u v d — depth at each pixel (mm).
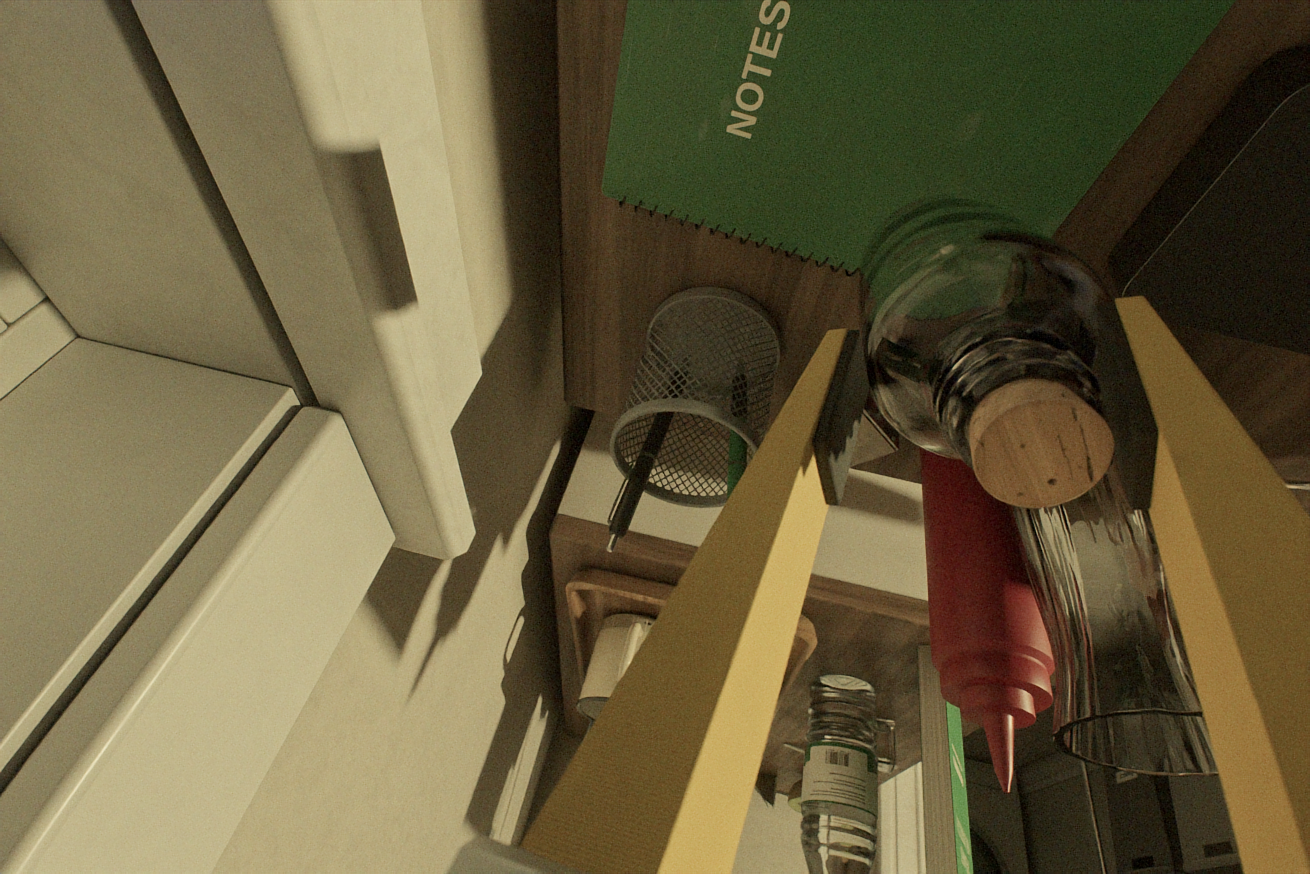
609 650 564
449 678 418
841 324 369
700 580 71
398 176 200
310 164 134
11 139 147
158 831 156
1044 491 79
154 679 146
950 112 263
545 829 52
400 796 374
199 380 194
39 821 125
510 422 427
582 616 603
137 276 173
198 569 160
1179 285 278
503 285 356
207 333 186
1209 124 256
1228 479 60
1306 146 229
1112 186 281
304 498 186
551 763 1004
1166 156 268
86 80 130
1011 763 282
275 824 242
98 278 178
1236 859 1486
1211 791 1606
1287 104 221
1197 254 267
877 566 538
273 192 142
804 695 666
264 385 195
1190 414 68
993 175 278
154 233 159
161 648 148
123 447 177
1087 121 254
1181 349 78
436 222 232
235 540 166
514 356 404
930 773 465
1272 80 229
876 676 594
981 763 2862
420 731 384
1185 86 248
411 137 202
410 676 348
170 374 195
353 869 328
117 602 150
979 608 308
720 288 366
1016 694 290
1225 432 65
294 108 125
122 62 125
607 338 417
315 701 252
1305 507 394
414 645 344
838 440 92
